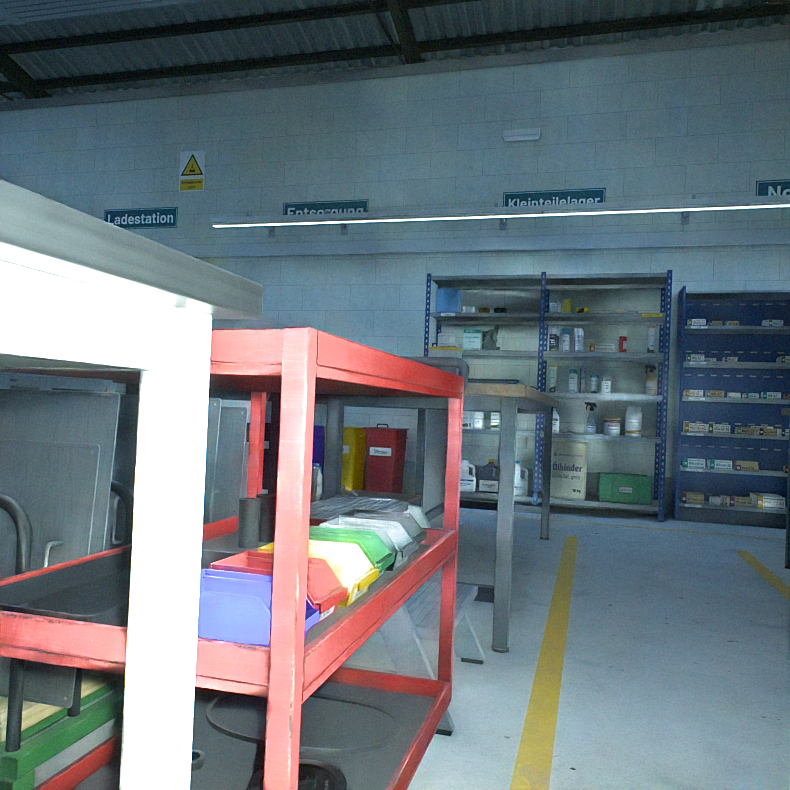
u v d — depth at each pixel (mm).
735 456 5896
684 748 1733
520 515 5608
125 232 423
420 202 6688
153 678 542
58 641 827
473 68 6564
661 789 1536
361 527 1422
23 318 399
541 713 1895
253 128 7180
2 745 1432
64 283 429
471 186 6559
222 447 2246
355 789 1175
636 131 6177
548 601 3041
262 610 812
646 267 6127
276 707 724
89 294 450
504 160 6482
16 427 1846
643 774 1597
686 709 1966
